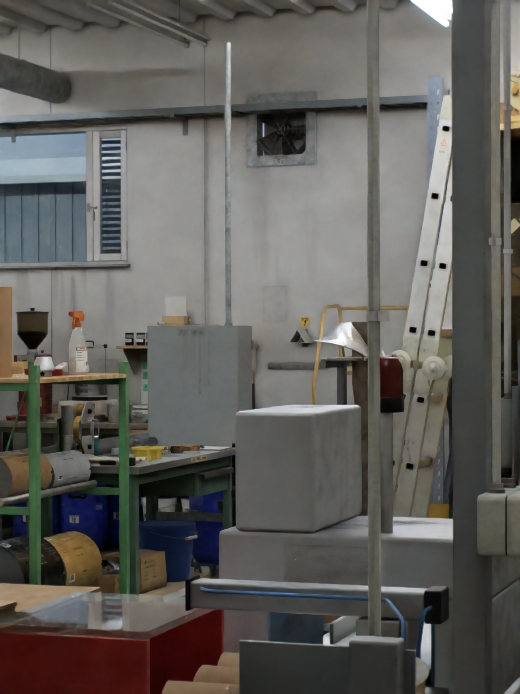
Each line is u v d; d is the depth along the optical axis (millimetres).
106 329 11874
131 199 11805
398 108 11183
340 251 11319
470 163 2008
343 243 11312
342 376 6866
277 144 11671
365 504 6818
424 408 7100
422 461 7265
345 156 11303
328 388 11354
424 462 7303
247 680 1398
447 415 11094
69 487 7226
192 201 11658
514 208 7128
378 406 1379
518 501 1943
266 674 1393
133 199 11800
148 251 11767
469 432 2011
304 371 11408
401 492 7135
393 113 11194
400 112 11179
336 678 1373
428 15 11113
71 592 6312
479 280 2006
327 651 1376
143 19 10079
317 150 11365
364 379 6814
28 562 6771
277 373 11469
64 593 6290
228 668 1896
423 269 7097
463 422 2013
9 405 12123
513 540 1945
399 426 7135
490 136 2035
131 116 11598
